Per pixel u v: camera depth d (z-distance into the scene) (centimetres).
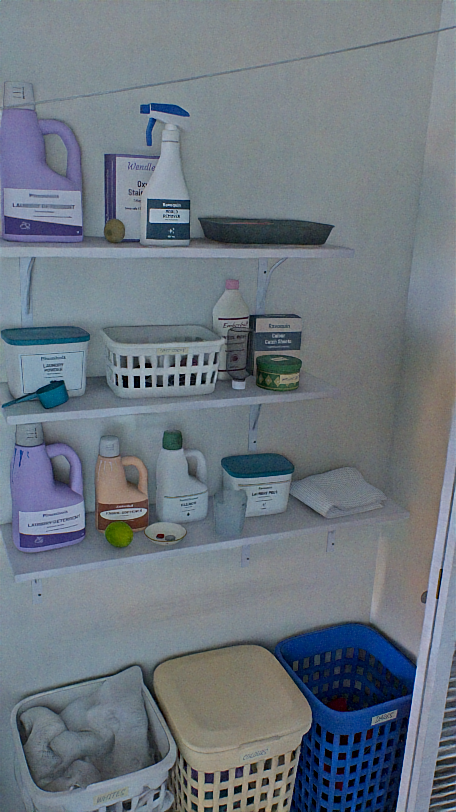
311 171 176.6
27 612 180.9
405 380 202.0
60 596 183.2
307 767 205.5
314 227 156.1
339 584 218.8
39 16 144.2
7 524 171.3
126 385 155.1
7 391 155.4
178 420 181.9
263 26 162.0
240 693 185.7
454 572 156.4
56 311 162.3
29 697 183.6
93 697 189.2
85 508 178.9
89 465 176.0
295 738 179.4
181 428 182.9
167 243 144.3
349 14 168.9
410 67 178.9
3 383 161.0
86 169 156.1
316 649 216.7
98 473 164.8
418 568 203.2
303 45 166.8
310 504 185.6
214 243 157.3
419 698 169.9
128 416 176.3
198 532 171.8
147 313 170.7
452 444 152.4
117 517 167.6
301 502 190.4
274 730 174.6
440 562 159.2
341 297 190.1
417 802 174.4
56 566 154.1
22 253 132.4
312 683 219.2
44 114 149.7
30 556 157.6
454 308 181.8
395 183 186.6
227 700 182.9
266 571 206.5
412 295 196.4
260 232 153.0
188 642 203.0
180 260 170.1
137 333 167.2
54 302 161.5
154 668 201.0
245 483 176.9
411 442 201.7
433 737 169.5
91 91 152.0
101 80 152.1
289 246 158.1
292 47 165.9
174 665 195.4
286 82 167.7
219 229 152.8
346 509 184.6
